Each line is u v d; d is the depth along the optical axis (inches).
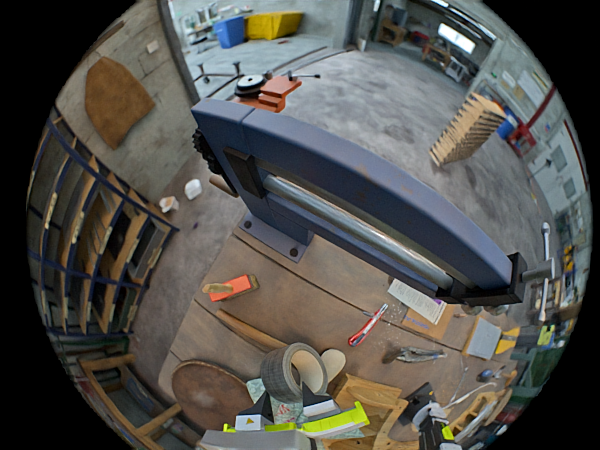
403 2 86.82
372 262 11.19
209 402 10.19
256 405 6.12
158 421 14.13
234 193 16.11
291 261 17.76
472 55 117.45
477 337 13.49
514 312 42.75
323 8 84.72
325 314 16.25
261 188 10.16
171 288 46.46
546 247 2.33
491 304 5.24
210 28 125.99
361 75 87.44
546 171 59.25
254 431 4.15
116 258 31.98
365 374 14.12
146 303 43.55
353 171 5.05
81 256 20.42
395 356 13.40
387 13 85.99
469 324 15.31
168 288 46.34
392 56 113.63
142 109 28.28
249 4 85.52
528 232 58.28
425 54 117.43
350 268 17.70
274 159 6.69
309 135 5.32
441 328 15.31
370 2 60.04
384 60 104.80
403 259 8.85
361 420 4.21
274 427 4.17
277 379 7.51
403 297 16.75
